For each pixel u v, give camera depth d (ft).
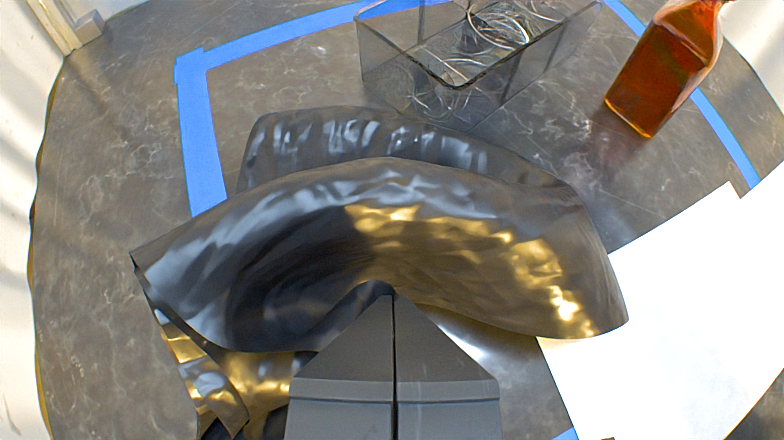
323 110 1.006
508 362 0.868
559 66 1.285
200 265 0.424
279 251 0.501
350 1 1.411
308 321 0.618
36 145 1.098
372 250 0.602
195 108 1.171
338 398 0.268
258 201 0.475
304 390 0.271
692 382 0.819
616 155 1.127
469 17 0.995
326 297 0.680
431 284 0.706
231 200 0.480
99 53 1.339
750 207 1.065
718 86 1.334
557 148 1.128
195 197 1.032
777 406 0.748
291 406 0.266
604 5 1.501
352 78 1.223
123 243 0.965
